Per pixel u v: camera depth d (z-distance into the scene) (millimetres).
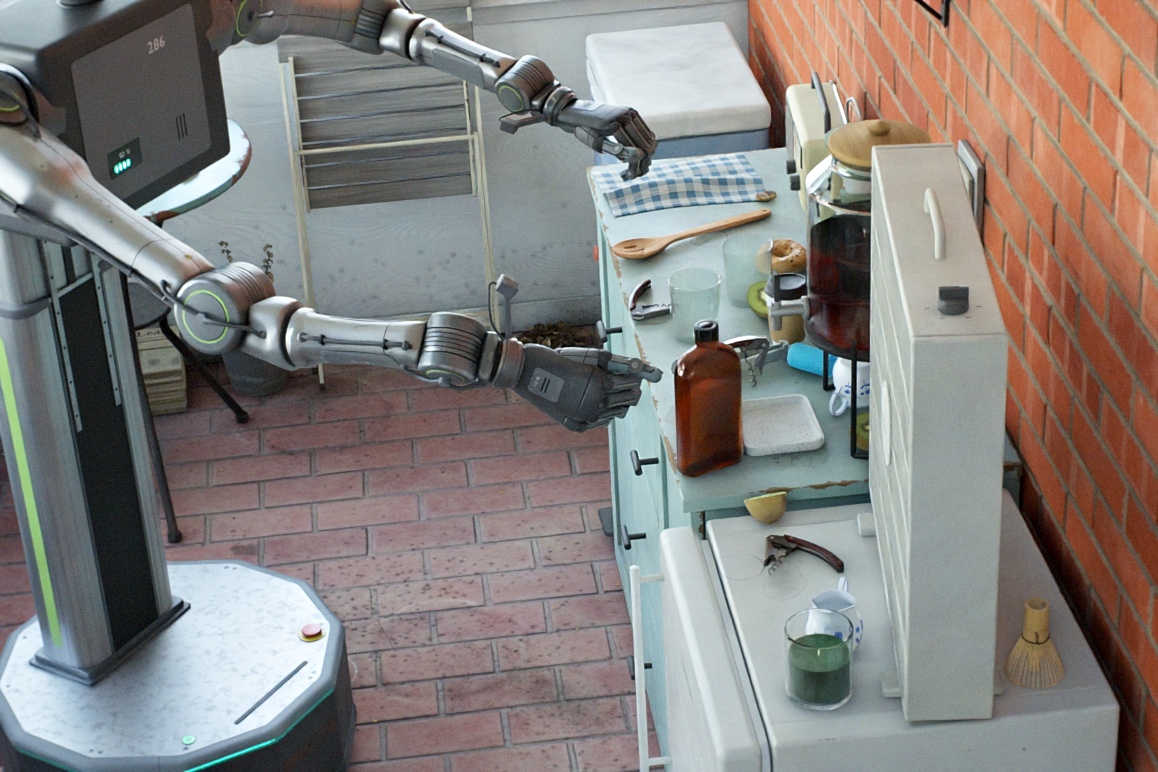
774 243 3674
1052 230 2891
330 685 3800
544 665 4234
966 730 2690
